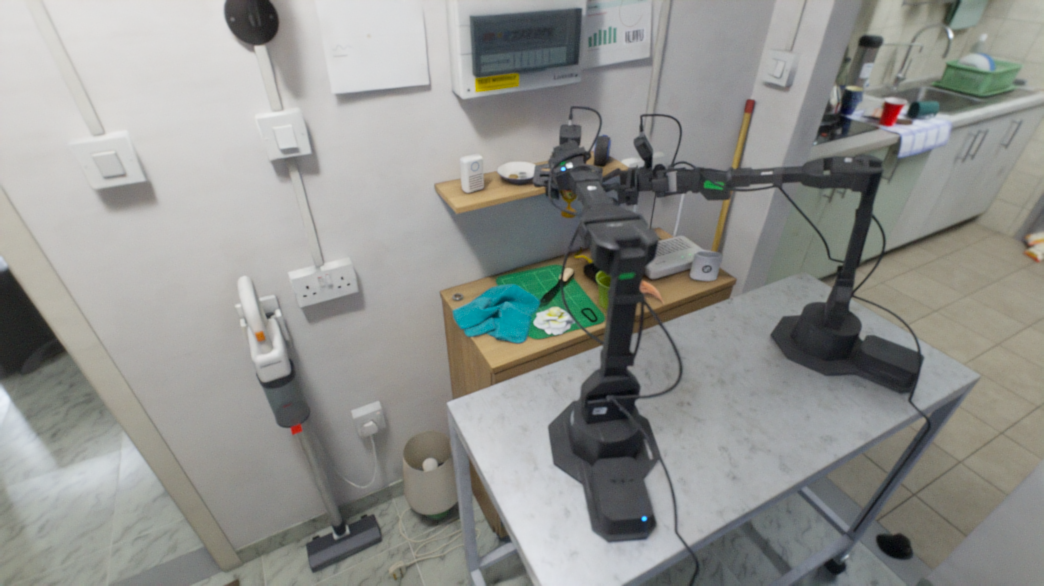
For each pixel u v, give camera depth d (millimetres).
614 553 832
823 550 1528
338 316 1367
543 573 807
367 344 1461
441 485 1635
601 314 1381
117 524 1801
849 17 1415
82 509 1845
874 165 1005
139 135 958
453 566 1688
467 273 1495
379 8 1029
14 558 1705
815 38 1426
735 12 1449
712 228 1928
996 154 3081
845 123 2530
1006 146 2997
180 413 1301
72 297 1043
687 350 1218
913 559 1710
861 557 1715
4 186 906
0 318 2255
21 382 2341
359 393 1544
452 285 1492
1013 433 2126
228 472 1471
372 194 1232
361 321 1410
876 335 1263
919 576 1667
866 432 1027
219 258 1144
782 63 1490
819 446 1000
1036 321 2710
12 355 2337
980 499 1886
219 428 1379
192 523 1494
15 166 898
